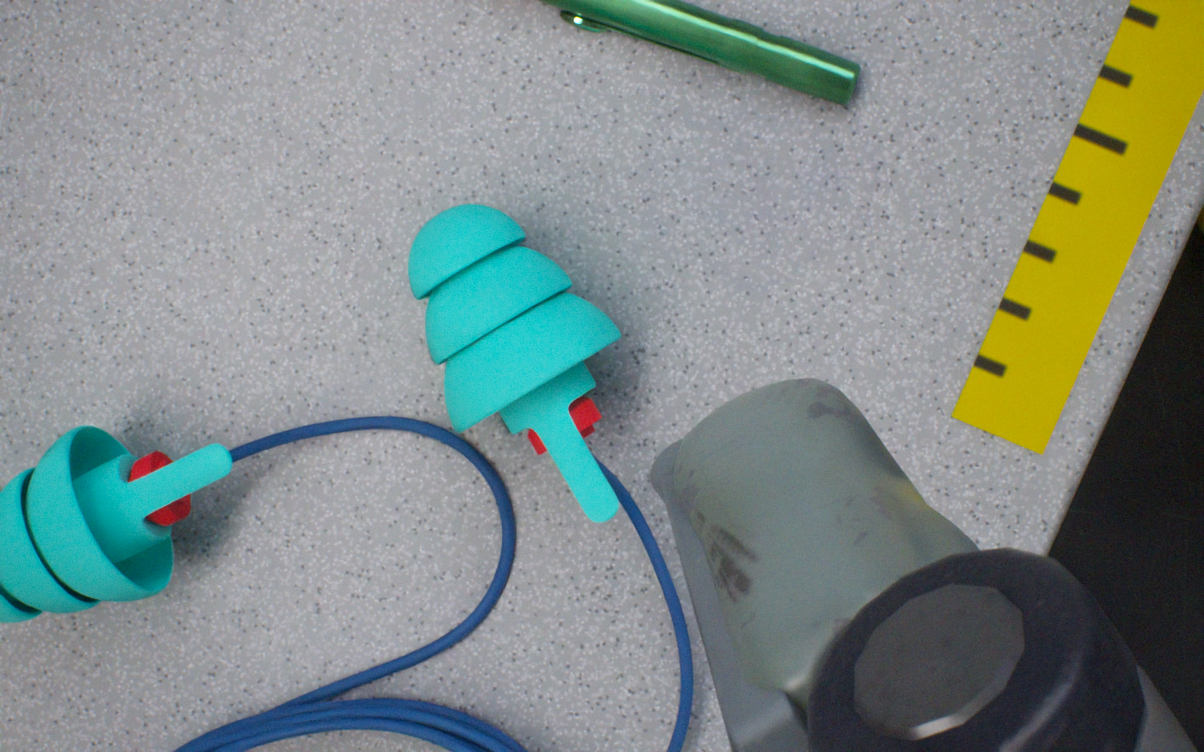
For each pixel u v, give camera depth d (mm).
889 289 297
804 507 99
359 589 313
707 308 301
